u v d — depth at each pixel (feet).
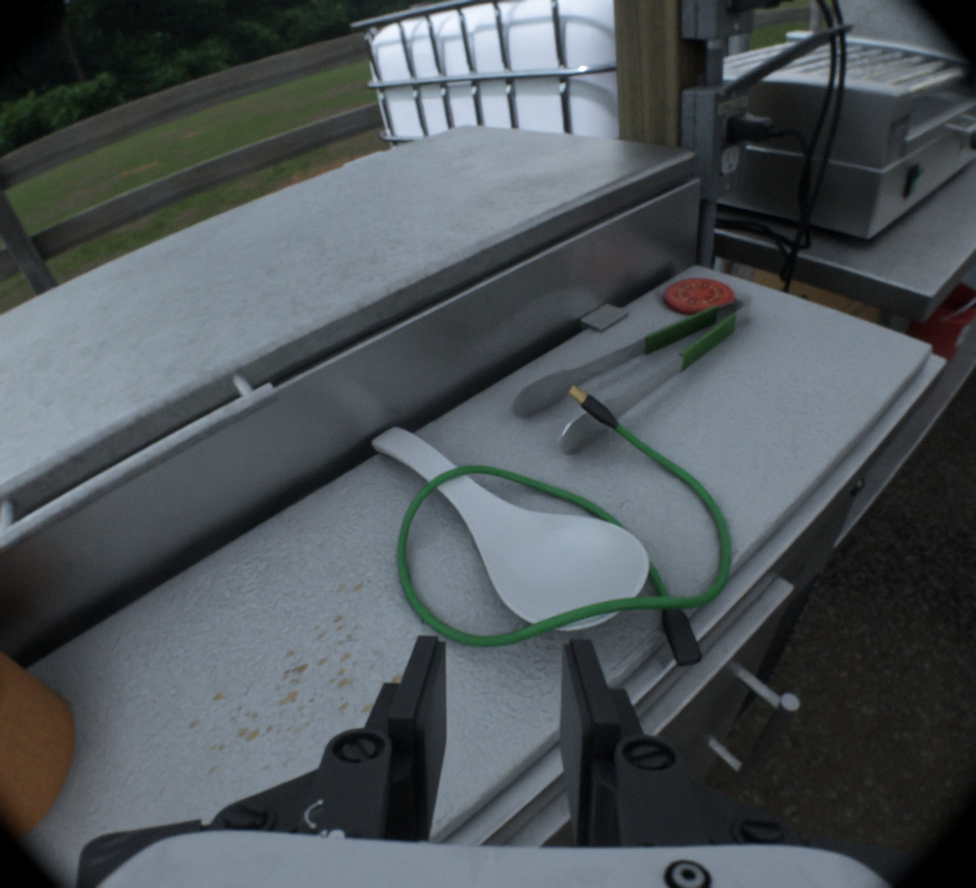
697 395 1.366
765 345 1.473
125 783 0.855
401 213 1.665
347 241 1.558
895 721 3.098
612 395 1.425
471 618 1.007
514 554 1.084
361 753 0.306
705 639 0.982
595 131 5.147
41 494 0.995
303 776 0.300
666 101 1.849
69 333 1.468
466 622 1.002
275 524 1.282
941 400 4.008
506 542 1.106
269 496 1.327
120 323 1.432
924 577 3.772
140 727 0.935
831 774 2.974
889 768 2.904
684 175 1.724
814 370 1.359
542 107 5.299
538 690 0.884
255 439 1.233
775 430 1.227
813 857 0.186
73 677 1.037
